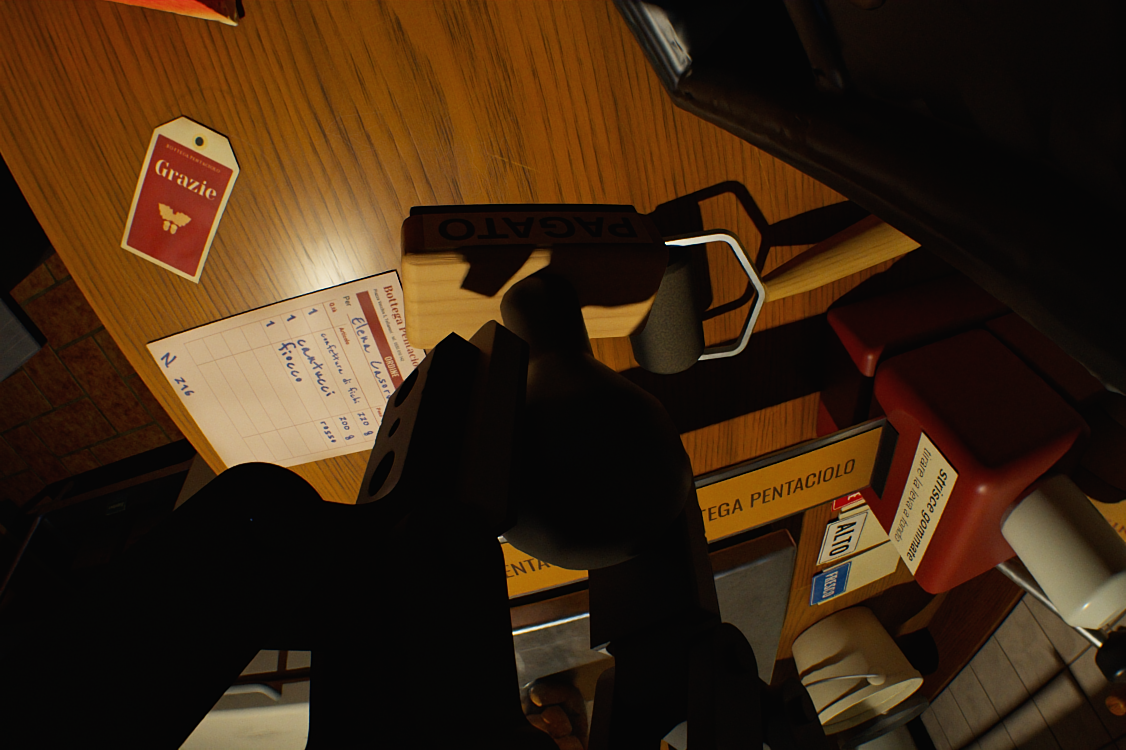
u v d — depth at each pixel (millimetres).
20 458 1290
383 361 286
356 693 55
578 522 75
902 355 268
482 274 104
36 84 165
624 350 309
